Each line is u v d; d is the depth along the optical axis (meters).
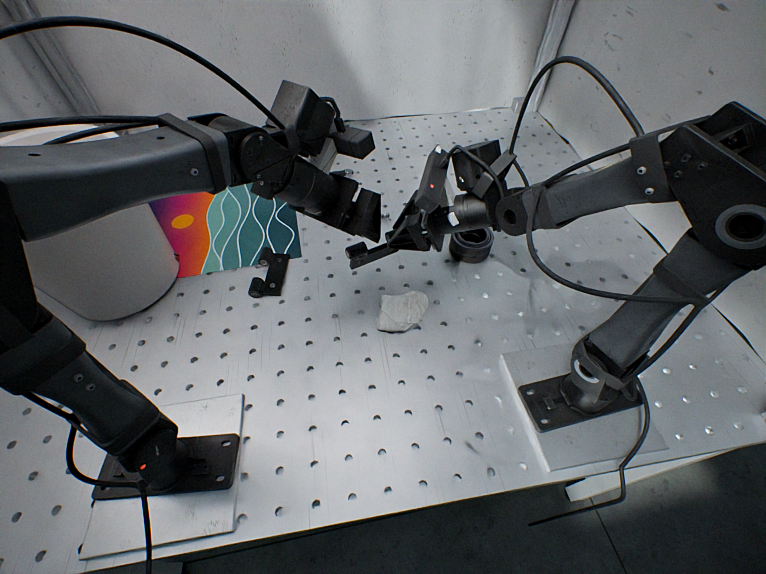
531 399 0.568
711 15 0.650
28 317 0.251
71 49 0.910
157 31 0.909
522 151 1.048
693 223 0.304
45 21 0.244
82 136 0.326
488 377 0.613
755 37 0.583
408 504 0.498
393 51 1.032
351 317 0.691
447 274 0.757
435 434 0.556
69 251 0.541
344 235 0.832
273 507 0.496
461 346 0.651
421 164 1.009
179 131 0.323
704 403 0.584
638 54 0.801
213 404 0.576
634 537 1.163
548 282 0.742
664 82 0.756
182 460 0.493
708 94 0.665
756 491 1.243
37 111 0.850
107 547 0.461
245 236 0.830
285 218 0.868
